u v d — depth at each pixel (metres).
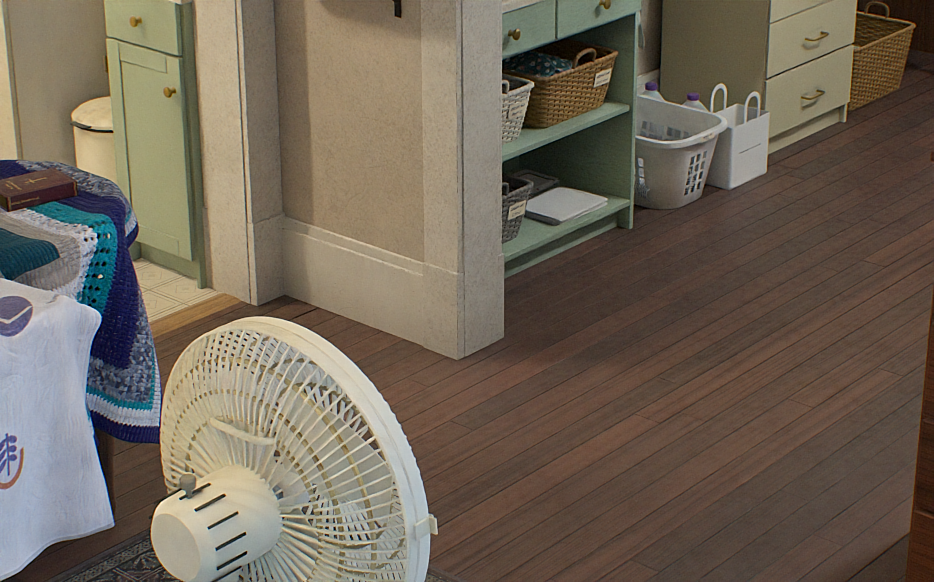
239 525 2.474
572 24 5.695
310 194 5.590
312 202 5.595
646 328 5.545
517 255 5.811
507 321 5.592
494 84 5.172
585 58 6.094
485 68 5.126
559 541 4.494
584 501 4.658
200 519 2.446
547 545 4.477
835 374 5.274
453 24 5.006
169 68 5.559
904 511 4.610
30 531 3.541
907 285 5.815
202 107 5.581
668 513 4.605
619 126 6.126
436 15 5.035
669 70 6.911
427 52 5.095
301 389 2.467
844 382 5.229
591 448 4.899
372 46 5.249
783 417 5.048
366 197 5.442
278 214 5.667
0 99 5.987
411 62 5.172
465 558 4.427
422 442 4.931
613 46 6.046
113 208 4.290
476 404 5.121
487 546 4.474
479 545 4.478
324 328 5.553
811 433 4.967
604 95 6.052
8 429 3.401
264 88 5.499
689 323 5.575
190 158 5.651
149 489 4.718
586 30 5.790
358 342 5.470
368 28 5.238
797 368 5.308
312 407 2.461
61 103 6.096
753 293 5.765
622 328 5.547
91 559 4.425
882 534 4.515
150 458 4.860
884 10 7.713
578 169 6.289
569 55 6.134
